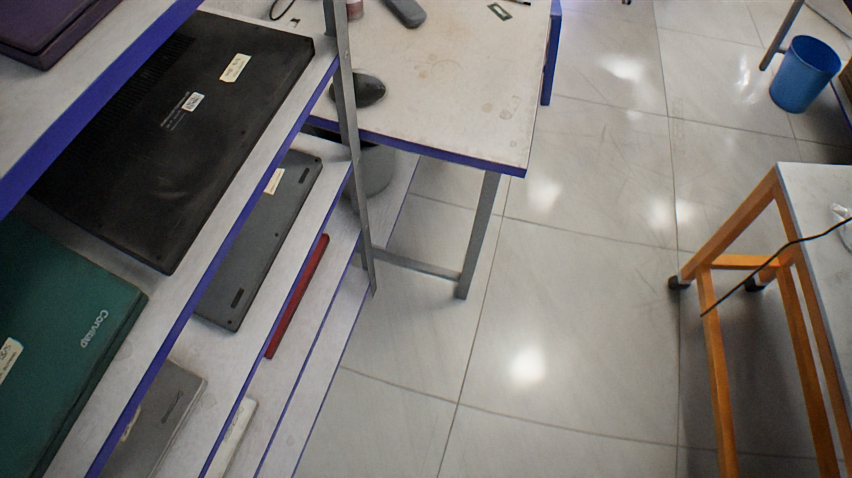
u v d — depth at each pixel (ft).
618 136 5.752
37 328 1.102
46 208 1.519
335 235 3.288
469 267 3.696
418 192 5.186
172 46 2.154
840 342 1.872
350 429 3.232
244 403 2.262
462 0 3.869
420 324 4.003
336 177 2.712
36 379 0.984
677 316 3.889
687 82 6.461
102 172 1.580
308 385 3.228
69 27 0.953
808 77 5.438
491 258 4.541
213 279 2.099
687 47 7.068
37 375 0.994
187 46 2.163
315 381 3.258
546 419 3.263
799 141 5.463
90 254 1.401
